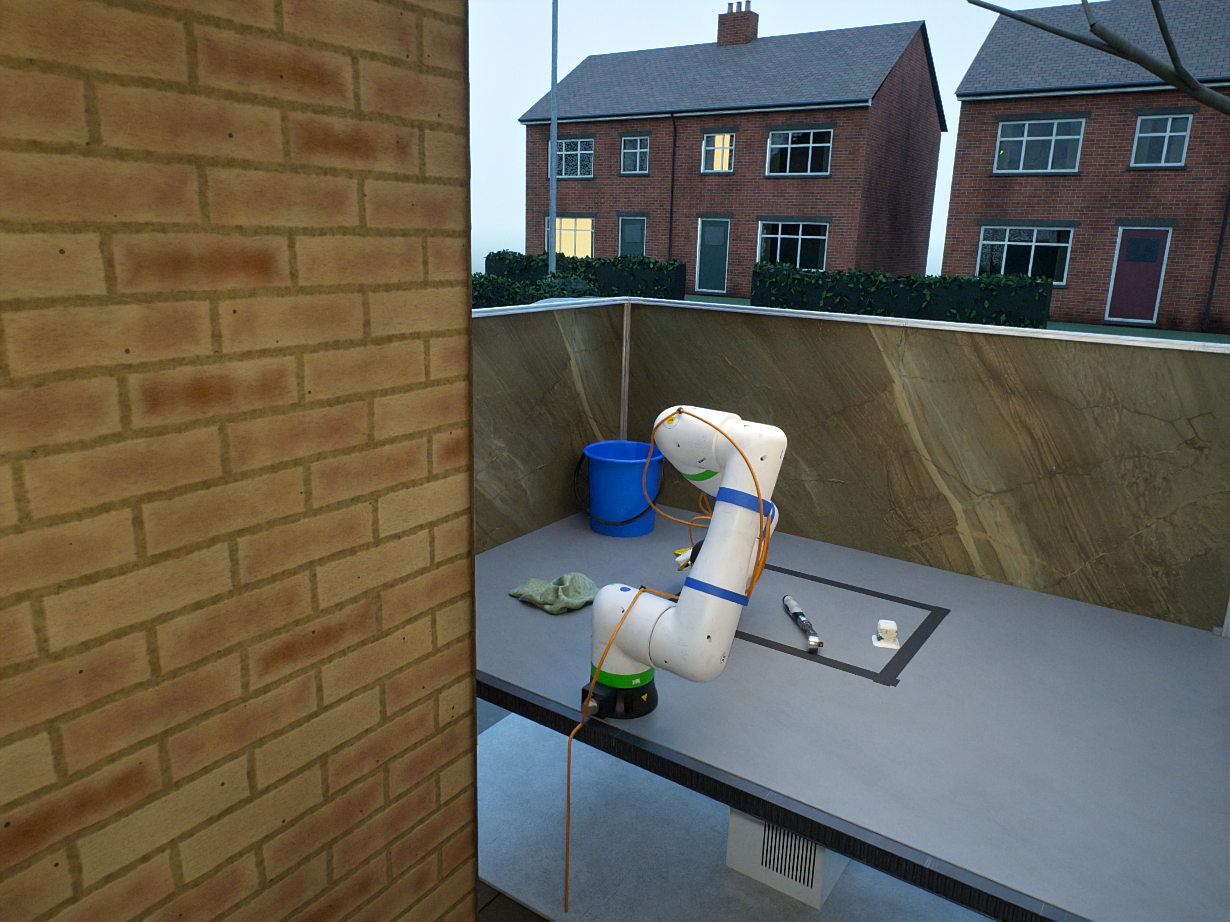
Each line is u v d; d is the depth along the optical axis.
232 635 1.104
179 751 1.069
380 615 1.312
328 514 1.200
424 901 1.507
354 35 1.112
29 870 0.942
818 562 2.644
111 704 0.988
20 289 0.846
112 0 0.872
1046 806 1.532
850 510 2.749
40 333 0.866
